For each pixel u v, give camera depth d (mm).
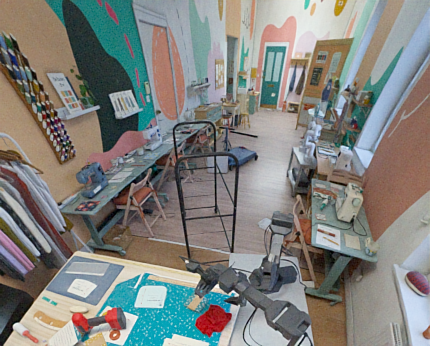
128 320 1039
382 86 2074
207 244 2676
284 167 4086
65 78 1616
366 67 2812
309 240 1964
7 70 1289
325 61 4520
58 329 1004
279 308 624
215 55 4123
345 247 1611
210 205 3173
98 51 1841
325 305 2203
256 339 1054
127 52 2127
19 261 1437
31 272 1903
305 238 1963
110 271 1211
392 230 1516
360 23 4118
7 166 1225
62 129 1666
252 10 5682
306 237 1959
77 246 2261
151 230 2840
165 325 1027
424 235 1122
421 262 1261
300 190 3258
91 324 918
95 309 1073
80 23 1684
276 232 856
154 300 1102
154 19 2376
